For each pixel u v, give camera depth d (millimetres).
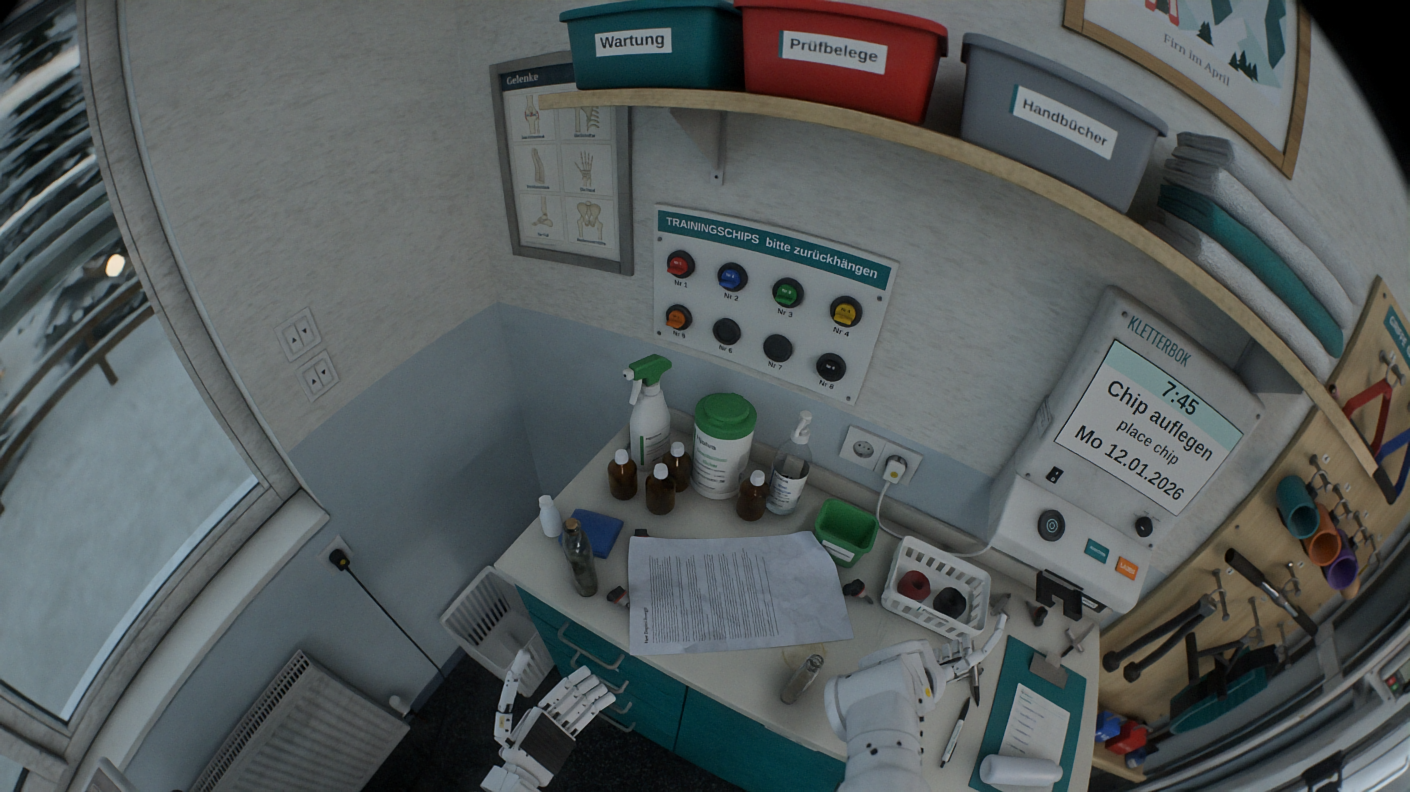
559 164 741
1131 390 418
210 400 644
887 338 683
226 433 704
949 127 406
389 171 673
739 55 399
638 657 755
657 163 664
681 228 717
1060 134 231
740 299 762
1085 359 449
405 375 964
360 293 765
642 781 1356
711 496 941
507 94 660
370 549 1063
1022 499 616
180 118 270
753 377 888
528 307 1073
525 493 1609
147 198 341
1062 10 186
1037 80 206
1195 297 311
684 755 1285
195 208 386
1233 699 450
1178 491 431
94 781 227
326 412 812
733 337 818
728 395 847
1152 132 161
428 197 784
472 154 807
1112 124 187
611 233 808
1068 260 426
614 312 953
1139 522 502
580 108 634
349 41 424
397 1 431
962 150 284
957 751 604
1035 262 460
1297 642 324
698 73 377
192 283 448
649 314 911
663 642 750
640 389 847
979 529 813
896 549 824
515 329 1155
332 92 471
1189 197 192
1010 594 781
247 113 367
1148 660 613
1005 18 246
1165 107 183
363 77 499
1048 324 503
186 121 283
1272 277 133
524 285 1026
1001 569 817
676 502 942
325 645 1005
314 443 812
